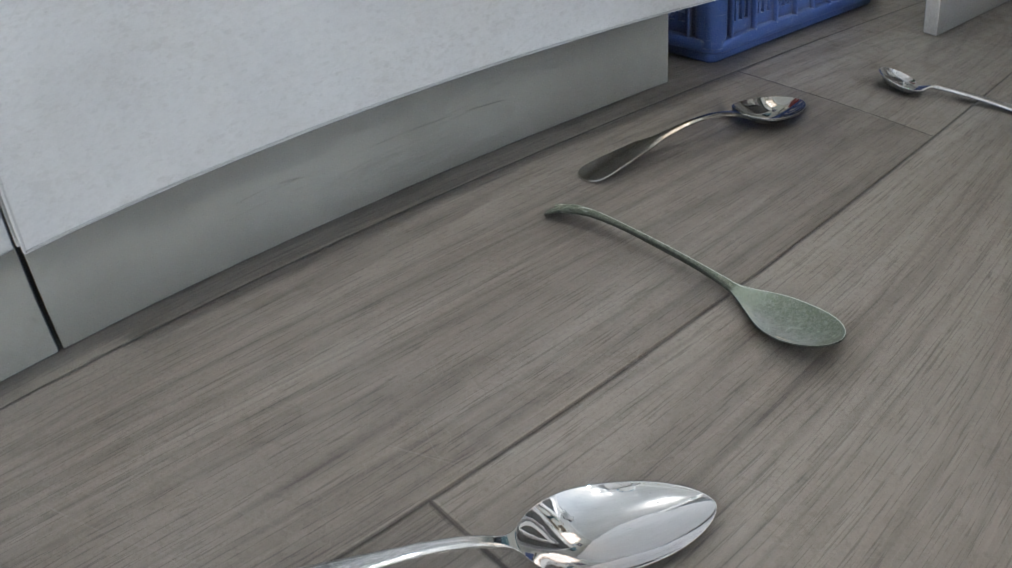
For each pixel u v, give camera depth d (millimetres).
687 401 323
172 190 390
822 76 648
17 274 343
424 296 399
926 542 247
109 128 301
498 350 360
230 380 351
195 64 318
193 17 307
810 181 481
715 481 285
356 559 247
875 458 285
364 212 478
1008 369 318
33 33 260
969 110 583
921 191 465
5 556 259
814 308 351
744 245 421
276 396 340
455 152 517
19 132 272
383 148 476
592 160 519
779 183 480
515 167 516
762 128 553
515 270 414
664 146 532
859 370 329
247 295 410
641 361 347
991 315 353
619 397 328
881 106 588
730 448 299
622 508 272
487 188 494
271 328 384
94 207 310
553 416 322
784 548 255
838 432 299
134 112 307
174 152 328
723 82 636
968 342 337
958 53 719
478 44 422
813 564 248
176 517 281
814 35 756
